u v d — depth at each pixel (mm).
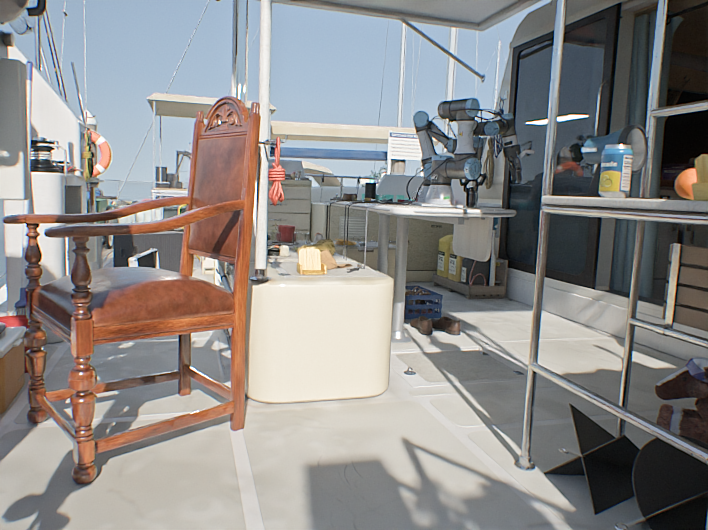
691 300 1516
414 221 4933
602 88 3420
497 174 4655
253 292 1990
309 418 1910
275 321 1973
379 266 3207
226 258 1811
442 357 2697
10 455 1569
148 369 2345
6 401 1867
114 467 1527
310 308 1998
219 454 1626
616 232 3663
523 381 2397
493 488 1500
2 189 972
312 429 1823
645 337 3064
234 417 1778
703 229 3879
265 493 1428
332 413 1961
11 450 1598
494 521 1347
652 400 2225
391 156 8498
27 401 1958
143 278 1623
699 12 3643
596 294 3445
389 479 1524
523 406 2103
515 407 2089
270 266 2326
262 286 1968
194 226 1956
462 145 2288
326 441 1739
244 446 1686
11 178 974
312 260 2213
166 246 4438
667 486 1293
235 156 1771
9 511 1305
